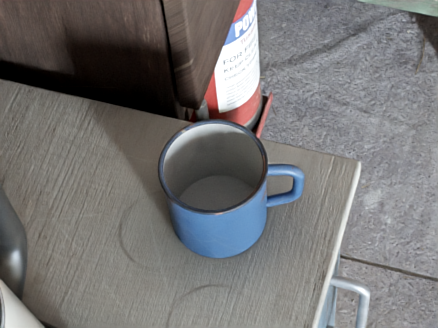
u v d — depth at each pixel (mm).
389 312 1665
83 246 853
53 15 878
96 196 877
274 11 1993
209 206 863
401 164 1804
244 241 827
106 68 923
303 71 1917
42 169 894
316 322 811
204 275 834
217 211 771
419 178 1787
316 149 1829
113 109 922
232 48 1495
